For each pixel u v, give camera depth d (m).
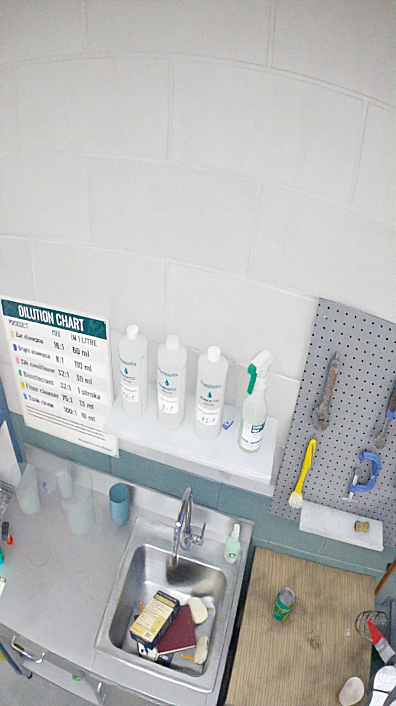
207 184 0.973
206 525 1.720
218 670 1.398
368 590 1.585
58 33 0.821
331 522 1.397
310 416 1.241
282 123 0.829
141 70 0.844
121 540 1.697
